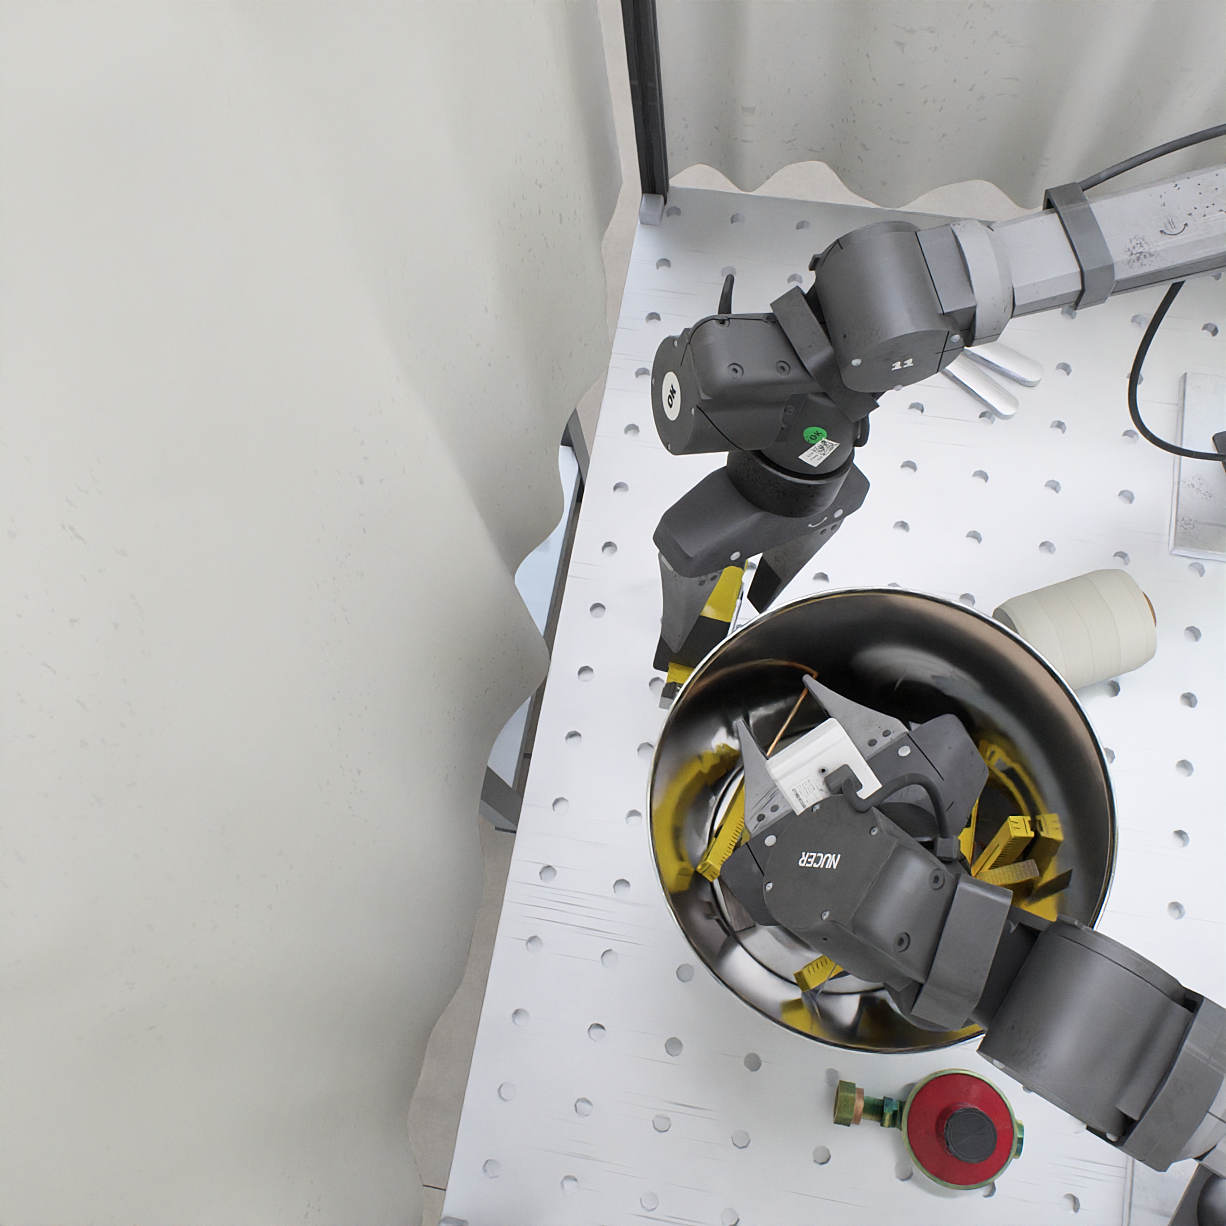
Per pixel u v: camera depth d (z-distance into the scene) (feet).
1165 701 3.091
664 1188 2.877
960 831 1.995
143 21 1.075
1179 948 2.931
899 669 2.648
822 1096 2.904
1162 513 3.222
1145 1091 1.459
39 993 1.233
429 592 2.293
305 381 1.575
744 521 2.274
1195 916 2.948
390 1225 2.622
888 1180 2.844
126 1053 1.473
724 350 1.959
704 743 2.617
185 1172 1.699
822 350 1.961
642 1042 2.968
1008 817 2.558
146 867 1.380
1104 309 3.391
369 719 2.130
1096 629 2.908
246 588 1.555
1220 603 3.147
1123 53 2.986
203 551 1.423
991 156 3.424
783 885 1.679
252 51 1.393
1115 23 2.836
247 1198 1.934
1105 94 3.126
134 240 1.183
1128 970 1.487
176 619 1.366
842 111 3.318
